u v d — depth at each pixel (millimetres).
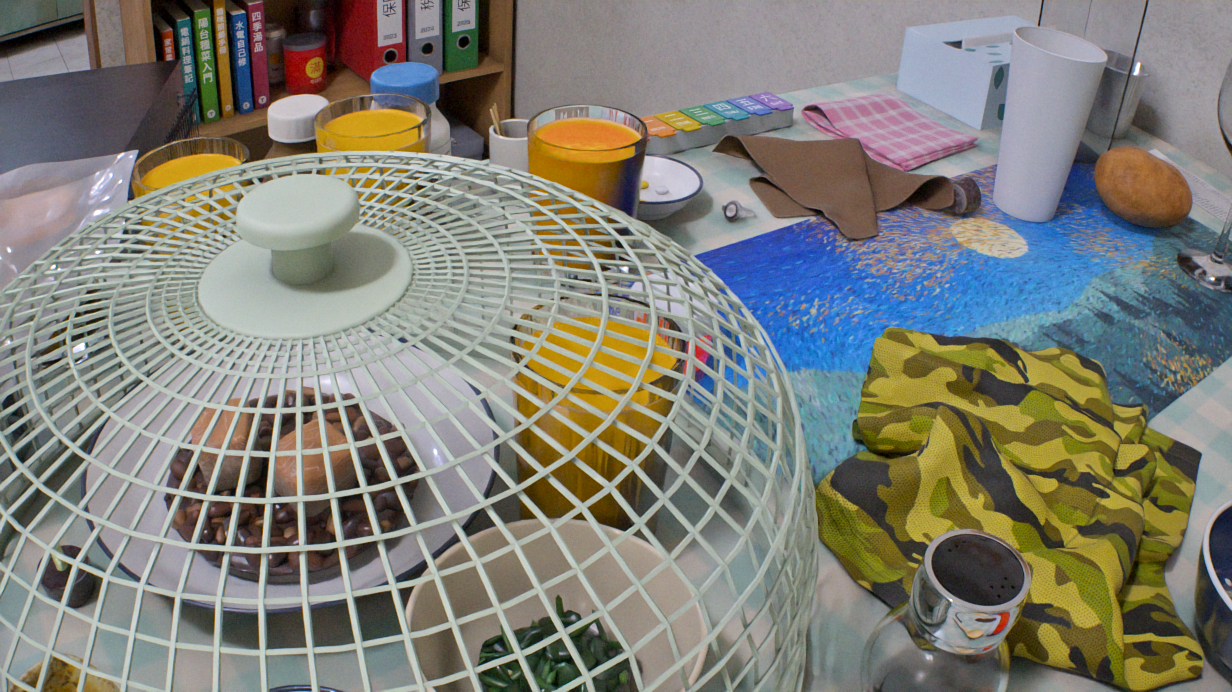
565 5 1948
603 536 299
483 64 2123
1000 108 979
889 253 754
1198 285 758
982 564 377
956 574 374
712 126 872
